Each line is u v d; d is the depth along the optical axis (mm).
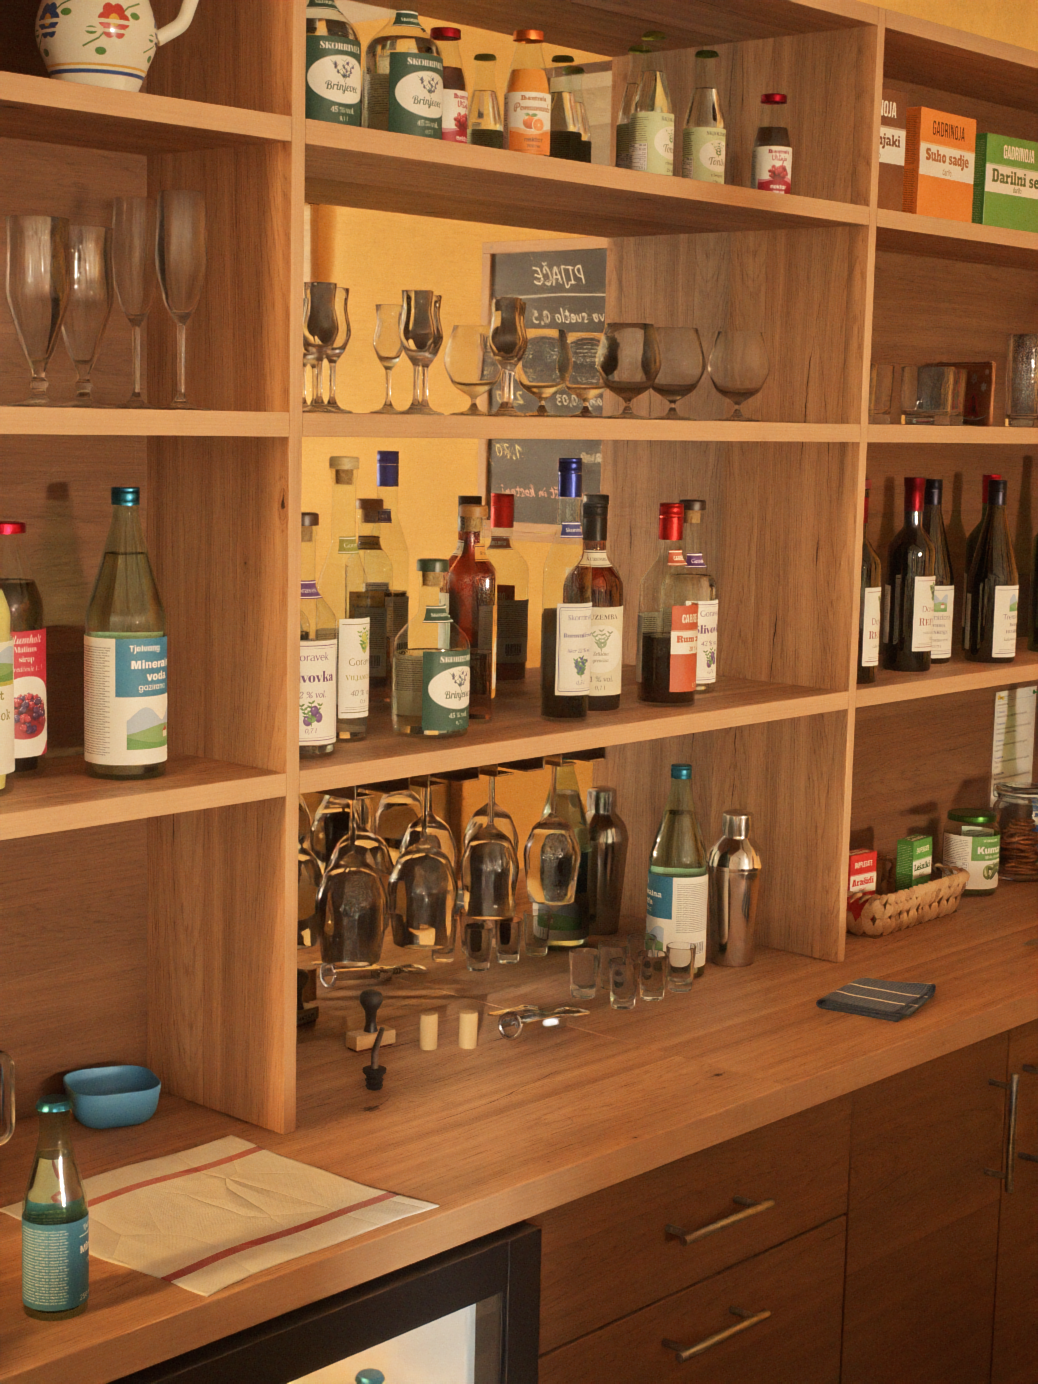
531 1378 2215
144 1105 2325
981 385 3436
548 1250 2268
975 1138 2936
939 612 3411
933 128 3240
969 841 3555
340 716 2475
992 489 3447
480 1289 2140
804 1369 2671
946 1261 2912
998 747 3874
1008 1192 2938
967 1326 2975
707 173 2852
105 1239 2020
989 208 3393
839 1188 2688
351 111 2339
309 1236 2039
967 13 3566
